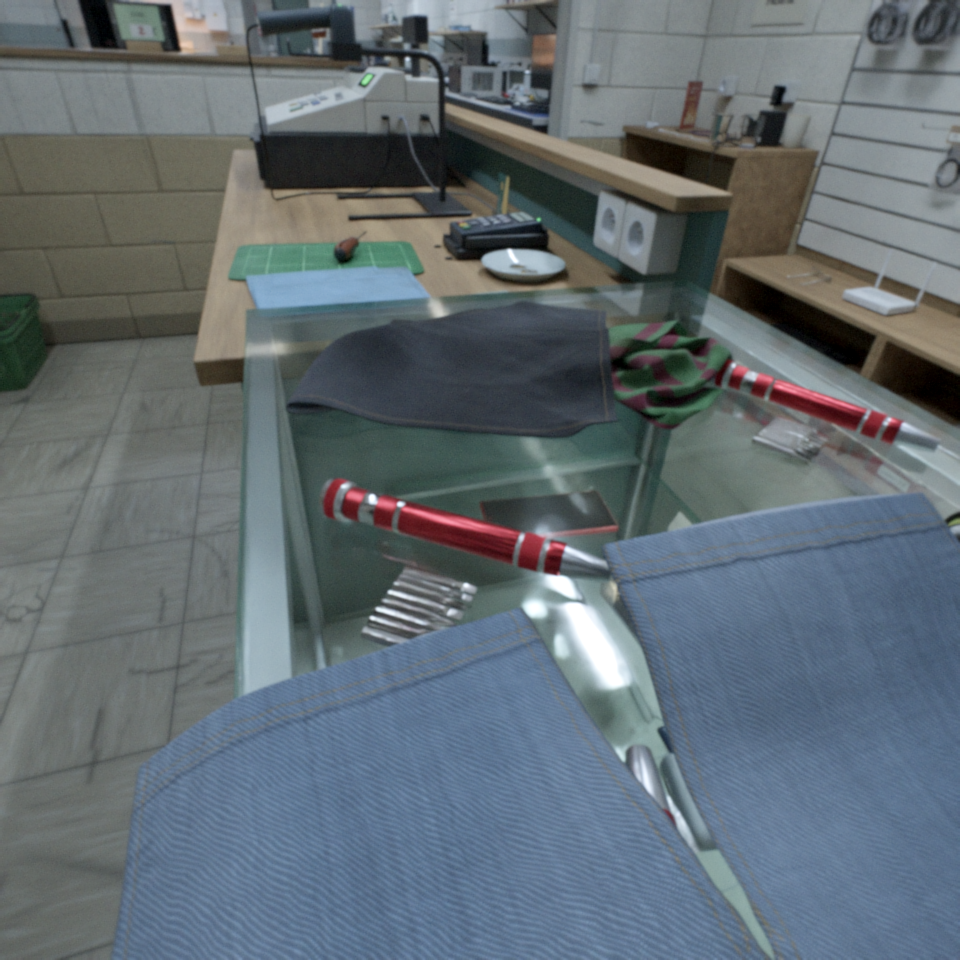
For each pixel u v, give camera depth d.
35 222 2.485
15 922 0.966
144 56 2.284
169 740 1.225
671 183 0.723
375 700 0.236
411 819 0.202
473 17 5.779
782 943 0.168
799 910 0.179
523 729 0.226
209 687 1.329
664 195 0.682
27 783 1.145
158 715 1.270
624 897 0.172
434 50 7.201
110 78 2.302
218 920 0.177
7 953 0.933
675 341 0.499
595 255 0.963
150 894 0.191
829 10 2.223
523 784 0.210
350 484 0.324
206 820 0.202
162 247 2.671
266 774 0.211
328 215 1.146
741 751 0.217
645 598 0.238
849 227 2.250
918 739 0.229
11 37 8.736
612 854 0.182
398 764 0.217
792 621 0.237
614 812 0.193
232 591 1.564
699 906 0.168
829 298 2.059
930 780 0.219
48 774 1.160
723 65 2.768
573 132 2.914
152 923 0.184
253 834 0.195
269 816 0.199
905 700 0.237
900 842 0.201
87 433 2.160
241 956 0.170
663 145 3.025
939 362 1.667
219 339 0.652
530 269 0.883
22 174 2.386
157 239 2.649
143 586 1.567
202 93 2.410
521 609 0.275
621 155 3.044
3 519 1.763
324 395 0.417
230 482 1.950
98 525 1.756
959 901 0.187
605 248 0.841
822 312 2.421
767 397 0.458
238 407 2.352
